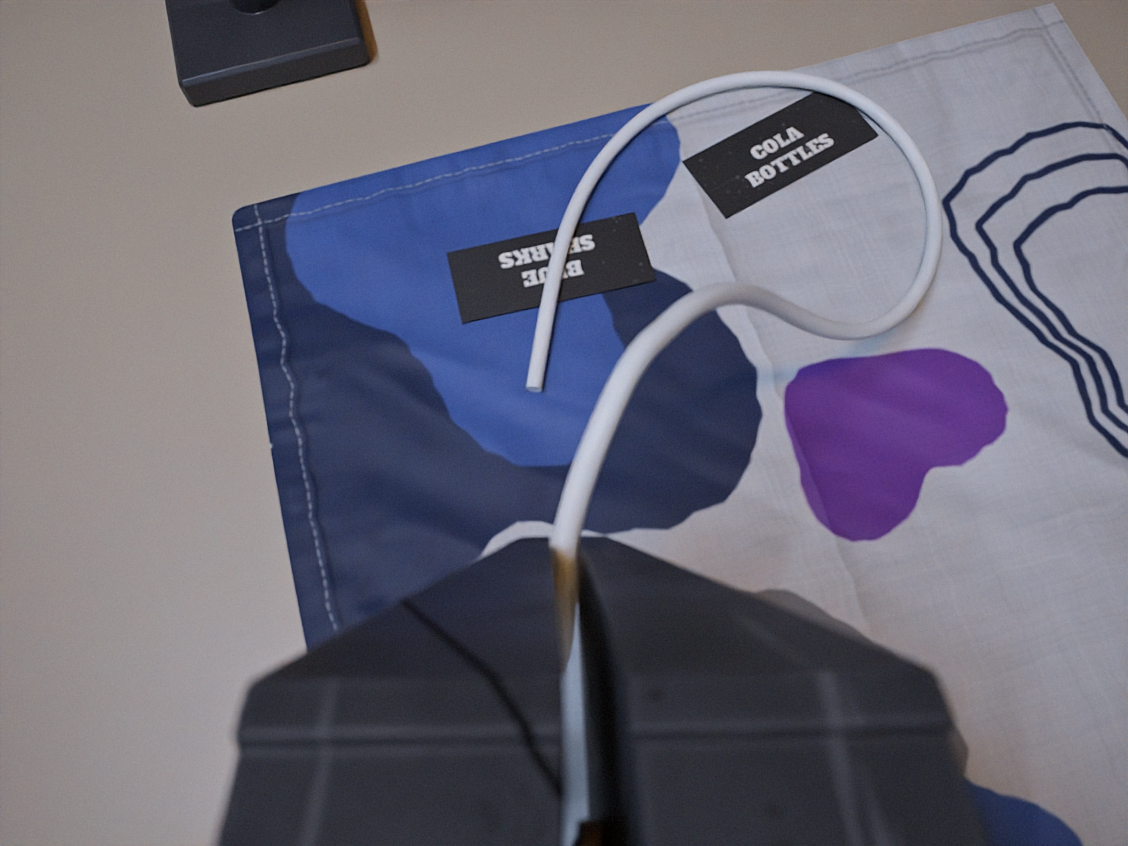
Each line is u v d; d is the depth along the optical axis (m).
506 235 0.283
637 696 0.073
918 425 0.260
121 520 0.255
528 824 0.067
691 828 0.067
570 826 0.226
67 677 0.241
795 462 0.256
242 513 0.255
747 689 0.073
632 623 0.093
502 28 0.311
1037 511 0.251
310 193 0.289
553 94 0.301
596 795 0.114
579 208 0.280
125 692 0.239
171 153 0.296
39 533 0.254
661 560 0.134
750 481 0.255
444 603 0.104
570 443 0.260
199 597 0.247
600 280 0.276
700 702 0.072
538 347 0.264
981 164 0.289
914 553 0.247
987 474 0.254
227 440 0.262
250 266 0.281
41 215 0.289
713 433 0.260
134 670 0.241
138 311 0.277
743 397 0.263
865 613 0.242
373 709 0.072
